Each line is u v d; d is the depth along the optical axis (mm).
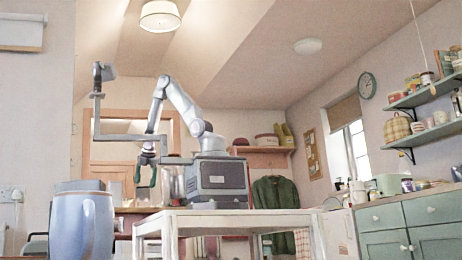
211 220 1586
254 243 2099
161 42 4868
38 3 3018
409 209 2991
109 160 8097
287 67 4603
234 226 1596
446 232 2695
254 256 2078
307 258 4163
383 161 4034
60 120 2768
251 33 3896
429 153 3528
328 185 4856
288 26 3797
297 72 4733
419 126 3469
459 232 2607
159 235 2024
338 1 3450
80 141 5342
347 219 3633
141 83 5724
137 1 4098
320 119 5067
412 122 3605
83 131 5374
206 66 4736
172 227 1549
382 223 3238
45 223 2550
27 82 2817
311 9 3550
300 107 5514
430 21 3577
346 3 3481
